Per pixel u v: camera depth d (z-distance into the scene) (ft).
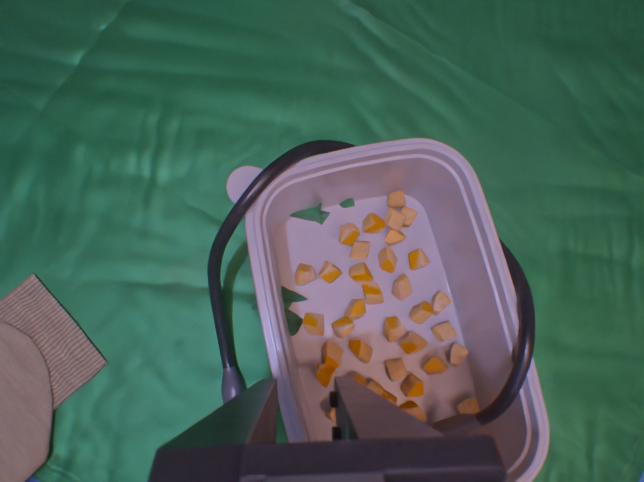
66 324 0.927
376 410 0.418
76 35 1.025
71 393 0.911
